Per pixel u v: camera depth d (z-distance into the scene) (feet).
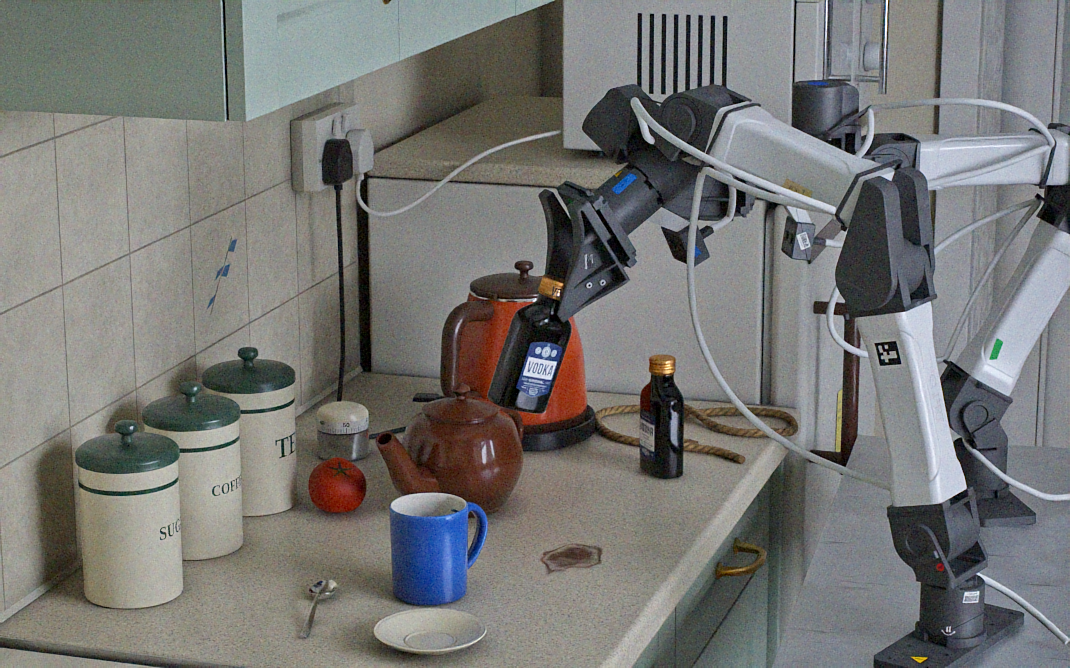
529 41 13.054
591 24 10.455
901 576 8.626
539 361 8.196
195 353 9.287
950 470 7.876
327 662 7.647
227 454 8.522
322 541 8.740
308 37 7.546
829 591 8.487
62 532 8.375
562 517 8.979
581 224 8.051
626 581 8.328
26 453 8.094
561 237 8.268
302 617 8.022
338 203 10.127
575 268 8.125
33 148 7.989
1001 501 9.314
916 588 8.510
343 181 10.065
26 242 7.990
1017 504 9.278
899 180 7.837
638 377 10.565
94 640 7.838
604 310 10.539
